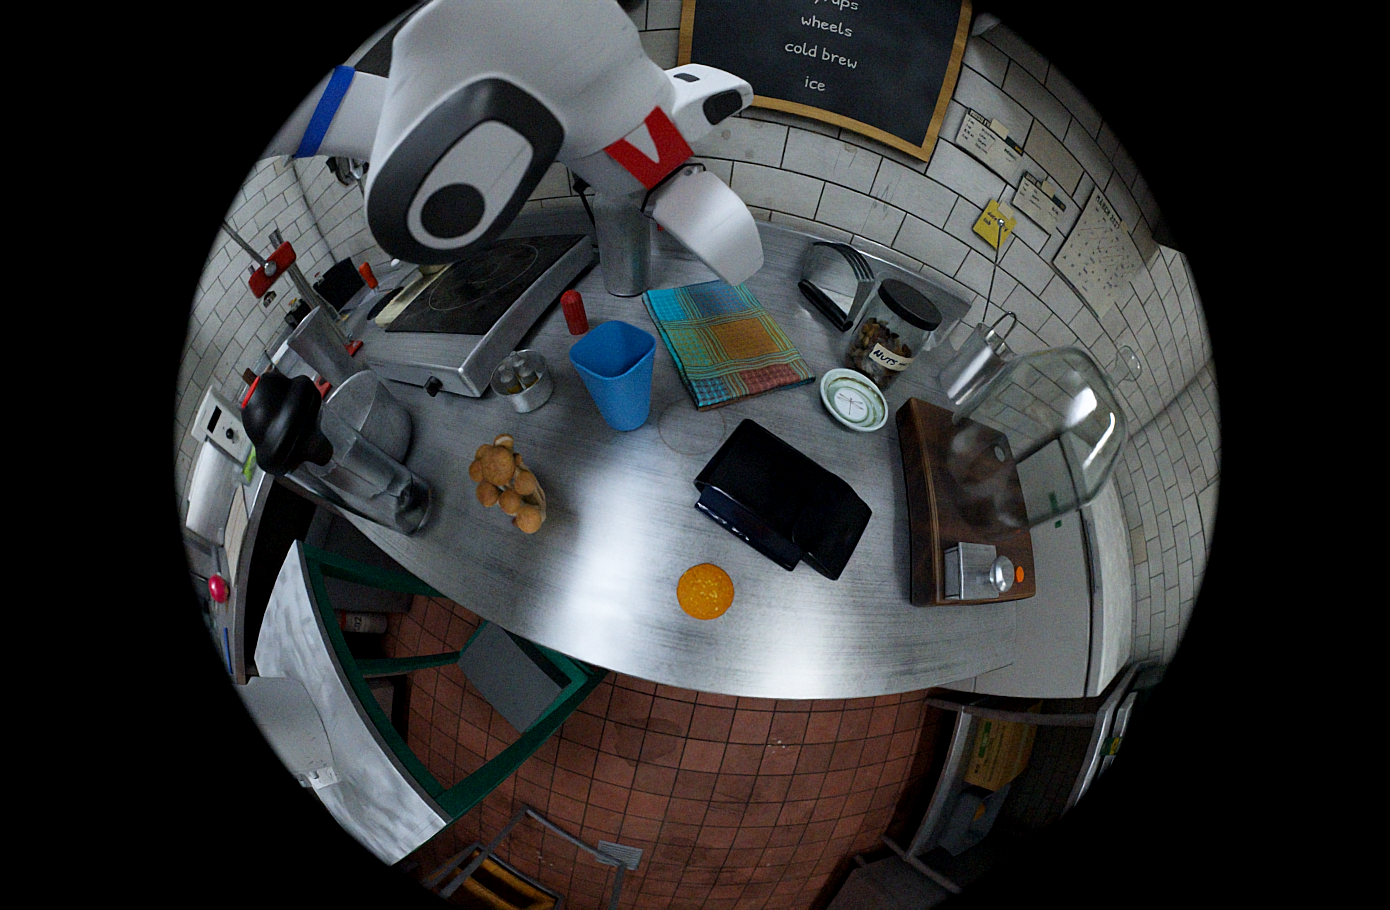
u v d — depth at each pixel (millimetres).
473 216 89
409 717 534
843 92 186
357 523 213
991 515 233
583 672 726
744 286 430
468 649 622
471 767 500
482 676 588
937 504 238
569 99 66
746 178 363
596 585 229
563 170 370
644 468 288
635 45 51
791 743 722
